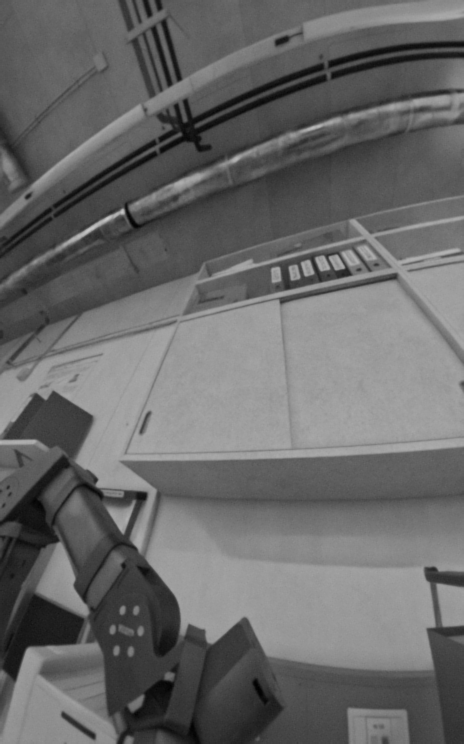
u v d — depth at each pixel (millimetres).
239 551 712
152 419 765
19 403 1956
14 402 2011
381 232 1122
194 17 1231
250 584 646
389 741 324
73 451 1221
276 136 1525
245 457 562
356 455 484
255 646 160
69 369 2029
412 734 320
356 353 694
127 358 1787
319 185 1869
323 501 729
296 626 553
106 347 2064
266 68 1403
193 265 2520
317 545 657
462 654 184
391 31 1128
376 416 546
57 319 3307
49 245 2493
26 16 1112
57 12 1135
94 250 2500
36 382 2121
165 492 875
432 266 817
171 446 665
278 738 388
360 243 1147
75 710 247
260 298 1050
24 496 242
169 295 2388
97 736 224
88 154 1249
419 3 646
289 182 1885
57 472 272
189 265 2524
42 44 1274
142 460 658
